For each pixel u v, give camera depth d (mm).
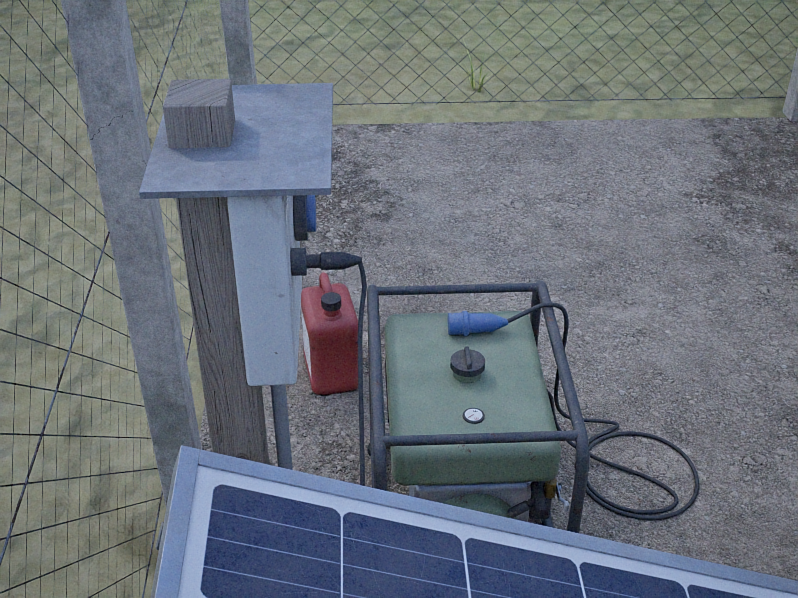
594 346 2911
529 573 1204
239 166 1299
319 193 1260
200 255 1436
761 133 3959
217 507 1118
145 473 2595
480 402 2103
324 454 2567
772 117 4069
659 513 2412
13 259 3364
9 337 3035
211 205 1390
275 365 1441
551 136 3931
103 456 2643
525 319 2330
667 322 3001
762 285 3151
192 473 1139
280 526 1128
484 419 2062
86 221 3551
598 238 3360
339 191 3597
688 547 2330
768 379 2798
